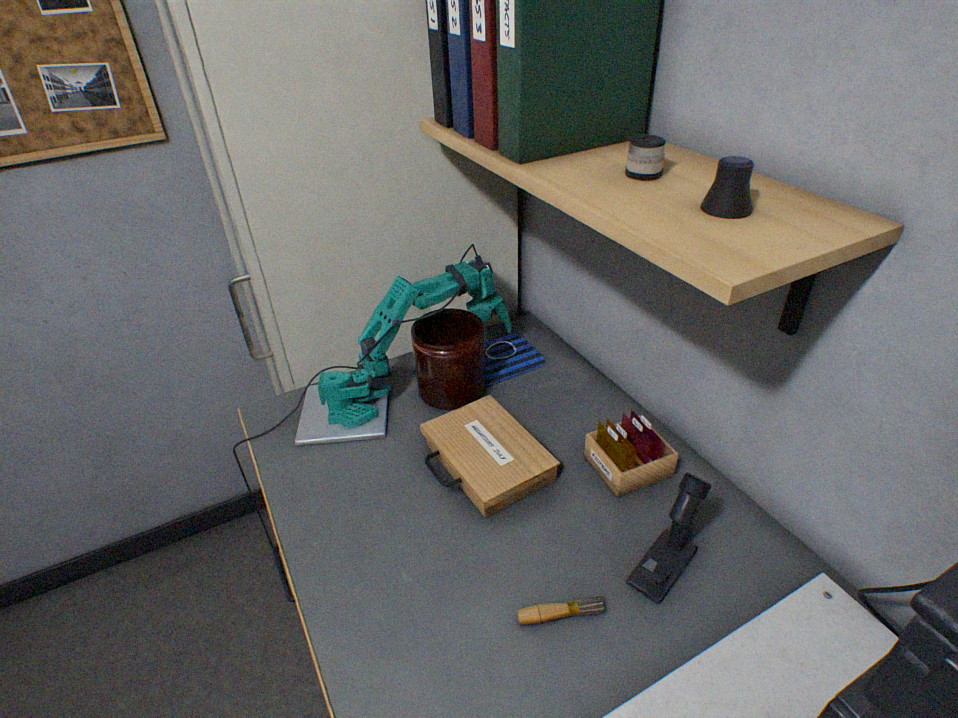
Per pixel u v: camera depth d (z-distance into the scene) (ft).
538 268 4.087
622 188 2.203
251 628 5.534
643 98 2.599
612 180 2.277
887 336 2.038
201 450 5.972
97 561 6.009
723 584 2.514
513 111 2.372
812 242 1.783
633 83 2.531
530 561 2.644
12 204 4.172
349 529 2.823
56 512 5.555
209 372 5.576
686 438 3.210
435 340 3.639
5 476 5.146
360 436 3.300
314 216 3.313
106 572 6.082
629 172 2.279
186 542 6.361
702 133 2.481
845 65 1.884
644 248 1.857
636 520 2.805
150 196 4.574
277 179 3.114
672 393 3.199
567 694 2.174
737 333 2.652
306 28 2.815
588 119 2.512
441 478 2.902
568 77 2.361
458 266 3.464
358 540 2.769
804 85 2.025
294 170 3.132
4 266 4.341
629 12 2.345
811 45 1.960
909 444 2.085
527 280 4.285
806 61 1.992
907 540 2.205
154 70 4.171
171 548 6.303
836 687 2.077
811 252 1.729
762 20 2.086
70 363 4.925
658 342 3.172
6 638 5.515
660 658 2.269
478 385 3.473
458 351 3.238
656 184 2.226
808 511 2.597
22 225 4.265
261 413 3.540
